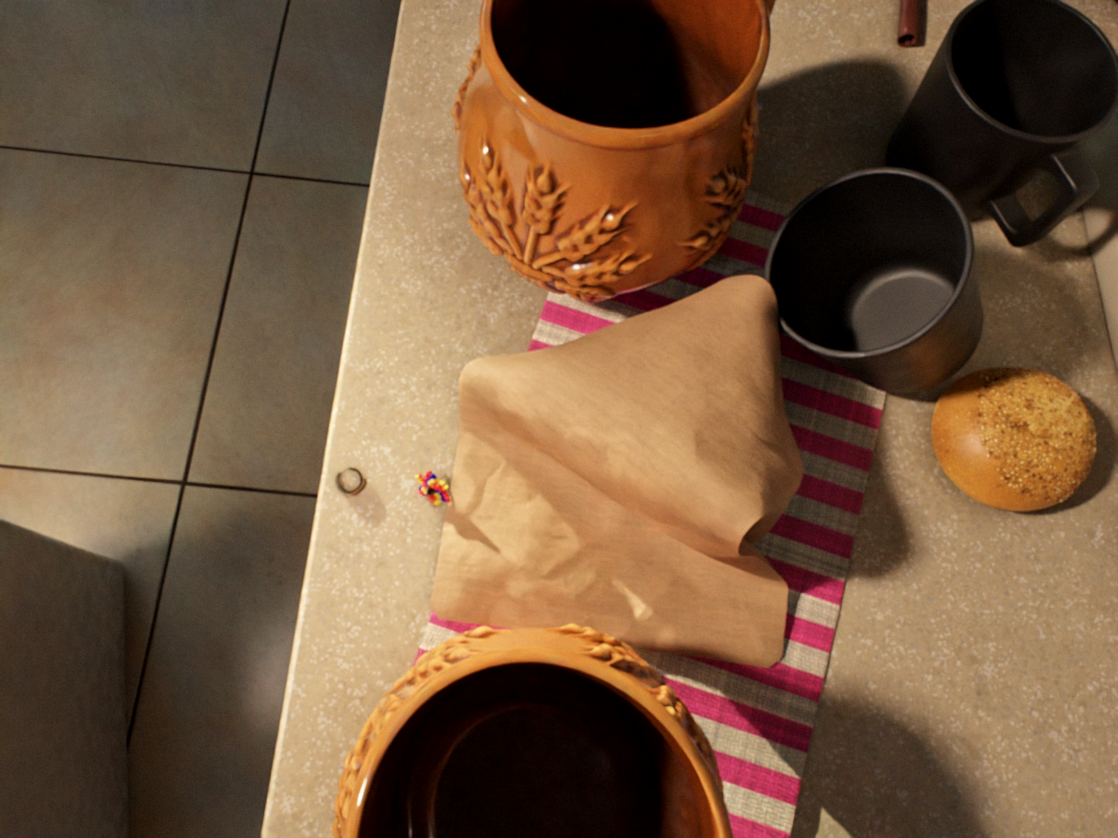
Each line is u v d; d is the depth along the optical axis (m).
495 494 0.416
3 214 1.430
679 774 0.350
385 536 0.412
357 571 0.407
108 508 1.297
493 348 0.444
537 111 0.314
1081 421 0.415
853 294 0.448
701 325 0.371
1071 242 0.484
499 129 0.345
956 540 0.428
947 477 0.438
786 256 0.400
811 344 0.372
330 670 0.393
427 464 0.424
